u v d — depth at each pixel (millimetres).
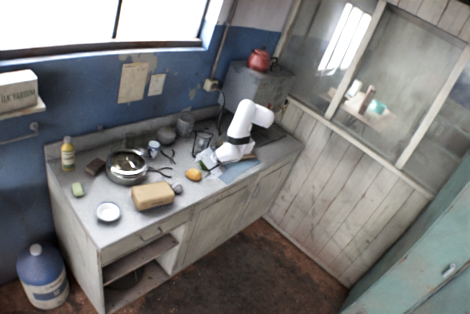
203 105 1912
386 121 3298
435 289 1349
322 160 2116
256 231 2489
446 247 1274
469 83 3371
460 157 3697
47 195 1331
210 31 1571
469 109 3459
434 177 4039
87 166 1233
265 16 1811
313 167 2179
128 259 1370
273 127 2180
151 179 1358
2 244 1238
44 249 1283
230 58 1823
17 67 886
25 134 1062
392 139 4381
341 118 4502
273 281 2112
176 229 1542
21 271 1191
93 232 1018
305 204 2308
